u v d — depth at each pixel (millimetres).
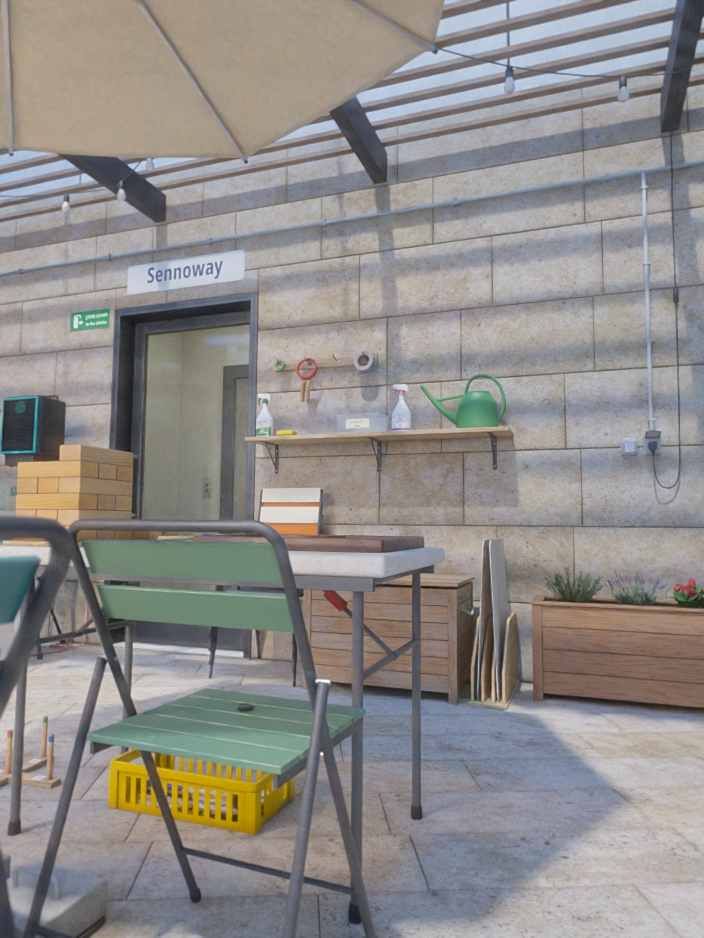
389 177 3884
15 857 1579
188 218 4354
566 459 3407
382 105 3460
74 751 1127
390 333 3798
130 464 1881
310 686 1021
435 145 3800
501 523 3493
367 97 3976
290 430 3754
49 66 2054
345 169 3987
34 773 2106
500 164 3660
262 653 3904
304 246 4039
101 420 4459
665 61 3138
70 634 1889
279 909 1376
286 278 4062
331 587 1382
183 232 4357
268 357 4059
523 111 3527
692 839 1699
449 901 1410
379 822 1780
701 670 2814
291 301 4036
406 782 2058
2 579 539
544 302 3514
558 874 1522
